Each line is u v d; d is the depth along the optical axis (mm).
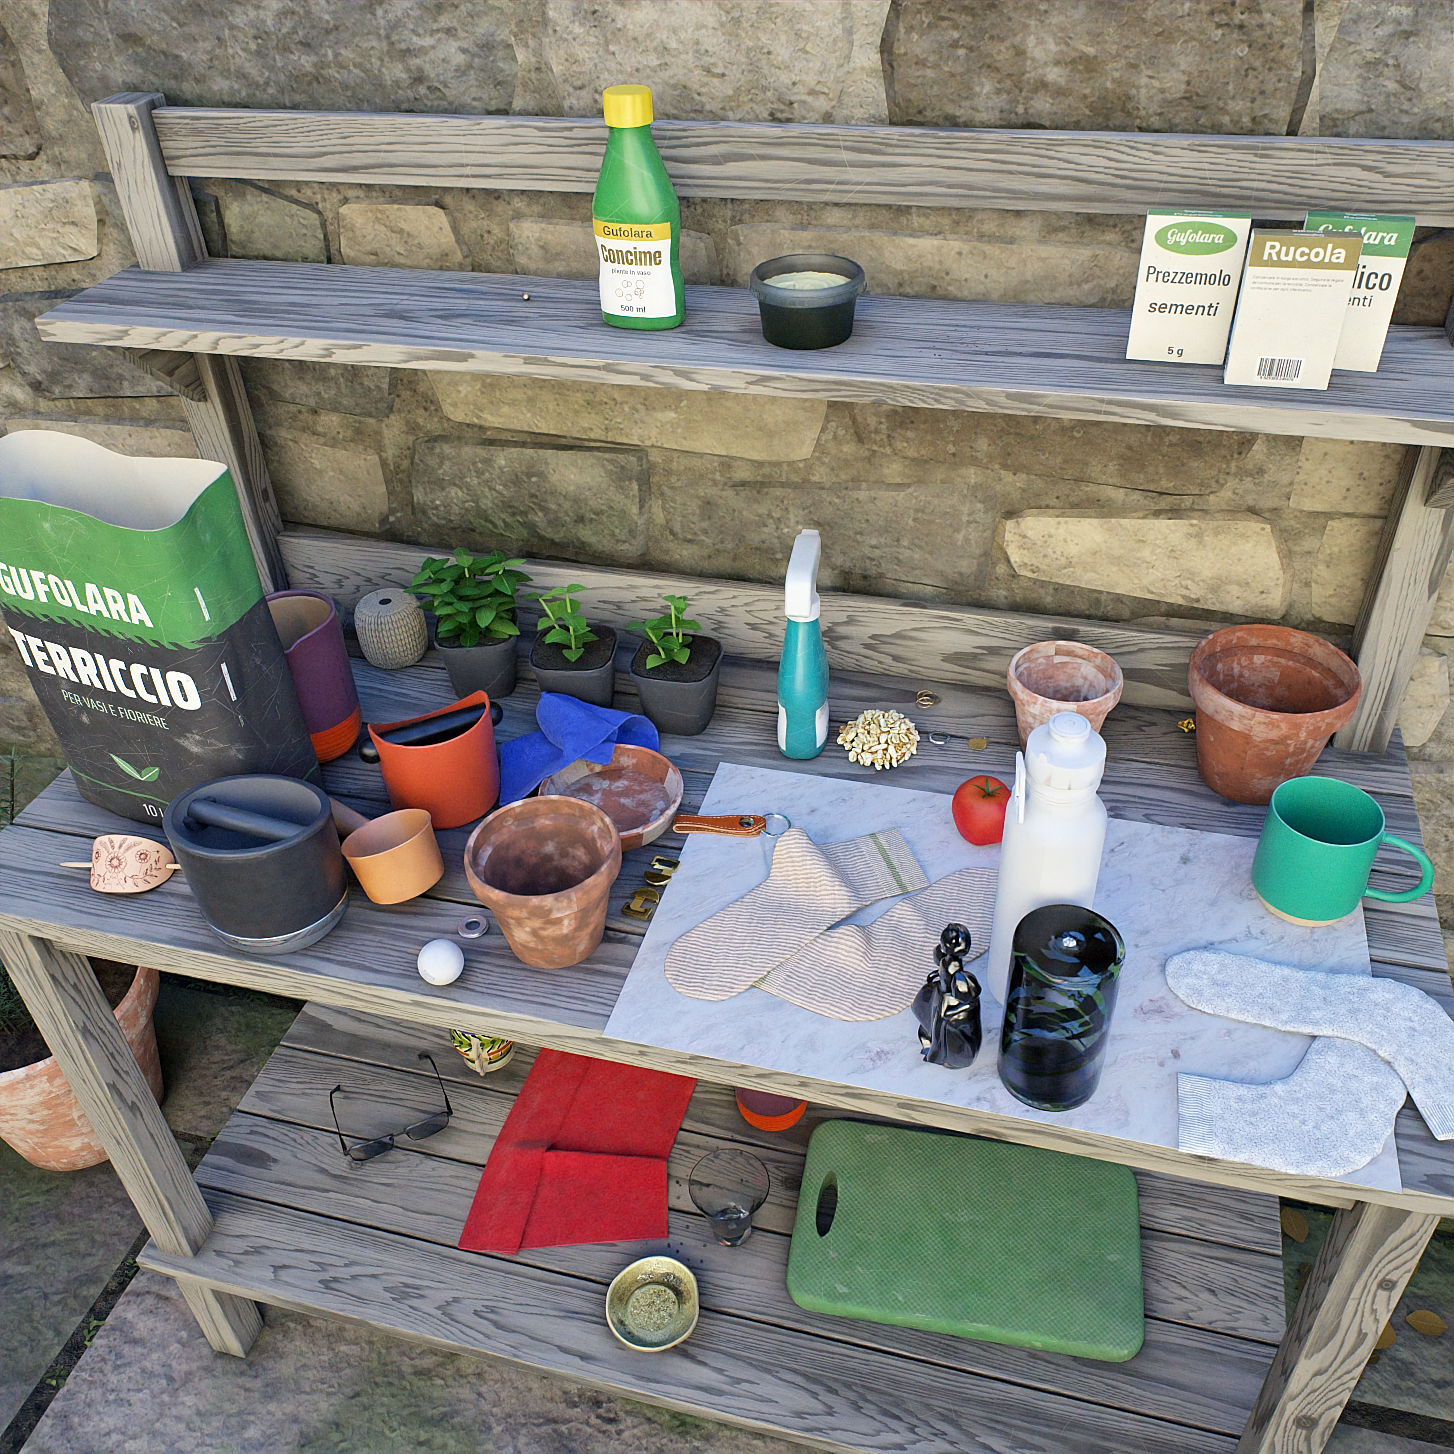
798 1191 1641
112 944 1195
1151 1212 1600
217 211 1379
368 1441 1656
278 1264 1591
